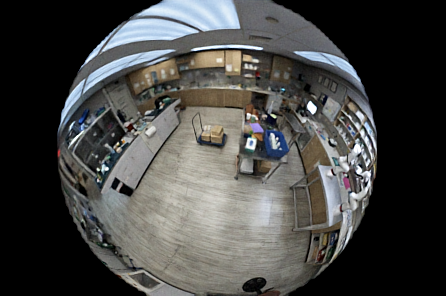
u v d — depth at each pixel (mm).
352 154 447
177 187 1941
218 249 1157
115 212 1374
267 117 1766
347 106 702
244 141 1469
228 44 1782
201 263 971
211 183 1988
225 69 3008
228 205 1679
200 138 2648
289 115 2002
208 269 889
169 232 1330
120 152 1414
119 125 2442
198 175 2118
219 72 3298
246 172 1785
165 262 898
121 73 1635
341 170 637
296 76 2488
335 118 1153
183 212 1604
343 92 706
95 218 913
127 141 1667
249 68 2845
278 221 1360
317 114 1963
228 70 3016
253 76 3054
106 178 1058
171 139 2937
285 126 3162
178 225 1435
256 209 1580
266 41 1009
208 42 1500
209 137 2465
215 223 1473
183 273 787
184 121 3559
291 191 1698
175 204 1702
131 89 2757
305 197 1539
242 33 835
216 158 2392
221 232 1361
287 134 2869
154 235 1245
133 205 1594
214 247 1183
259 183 1914
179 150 2618
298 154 2311
